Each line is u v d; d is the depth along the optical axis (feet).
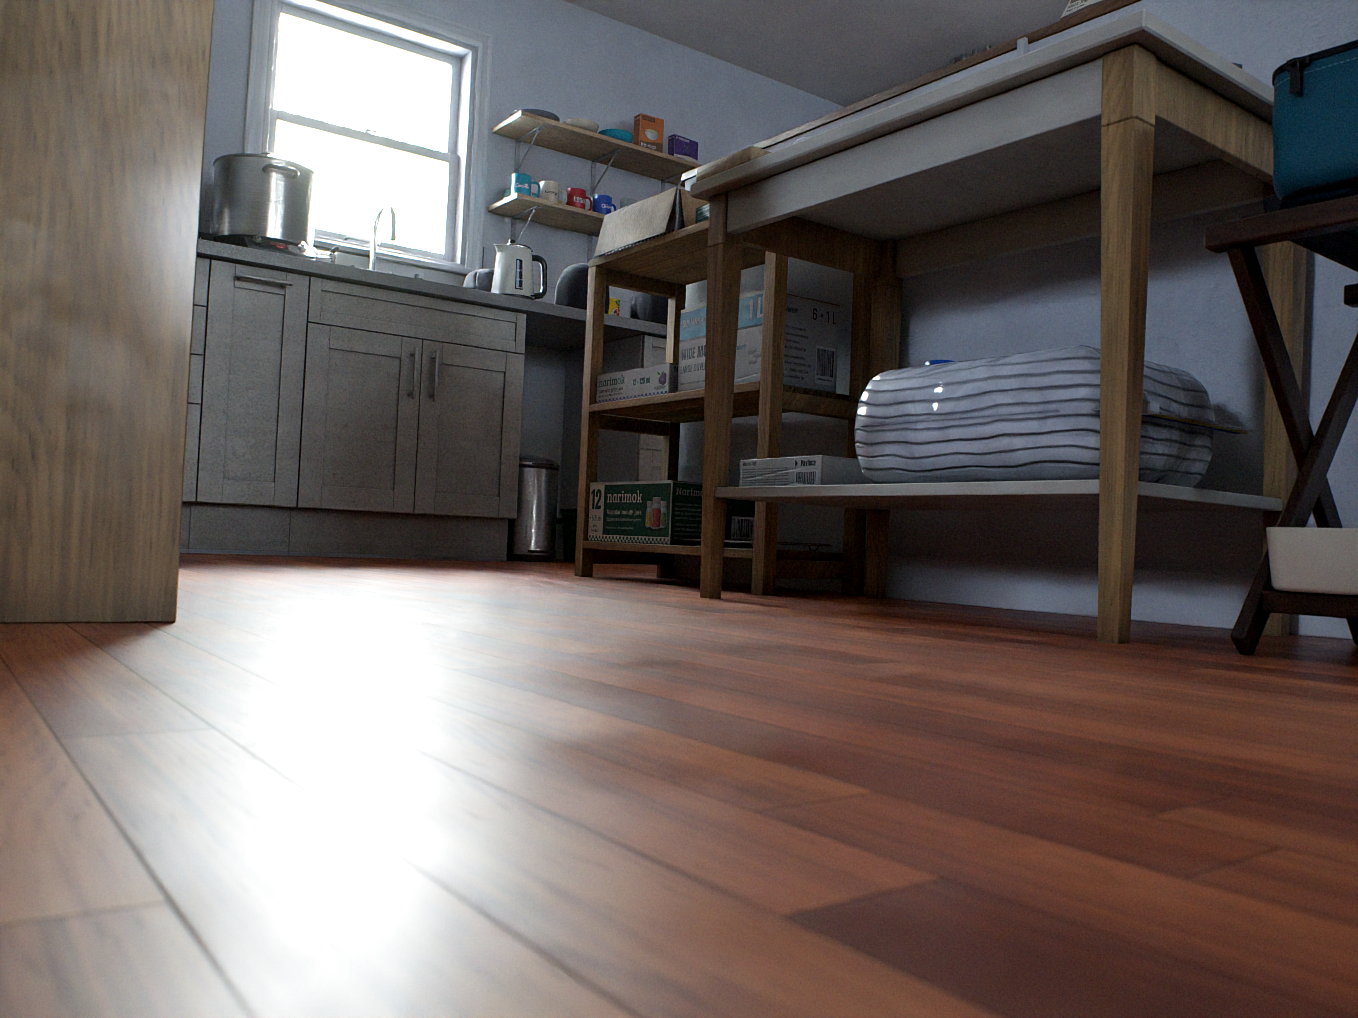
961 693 2.584
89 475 3.314
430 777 1.472
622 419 9.080
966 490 4.901
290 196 11.232
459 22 13.910
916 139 5.221
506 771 1.531
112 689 2.078
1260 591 3.940
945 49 15.779
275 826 1.197
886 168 5.372
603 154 14.822
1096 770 1.712
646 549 8.101
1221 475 5.609
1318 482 4.210
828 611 5.603
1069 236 6.183
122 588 3.371
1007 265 6.773
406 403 11.525
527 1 14.496
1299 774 1.736
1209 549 5.641
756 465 6.433
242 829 1.178
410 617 4.088
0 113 3.162
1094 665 3.377
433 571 8.584
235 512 10.691
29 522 3.217
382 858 1.101
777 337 7.089
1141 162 4.305
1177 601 5.741
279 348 10.756
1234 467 5.556
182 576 6.199
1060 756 1.821
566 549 13.319
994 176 5.922
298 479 10.878
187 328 3.482
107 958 0.813
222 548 10.618
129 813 1.217
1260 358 5.473
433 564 10.262
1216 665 3.531
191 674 2.331
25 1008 0.721
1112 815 1.415
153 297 3.420
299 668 2.512
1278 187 3.940
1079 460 4.665
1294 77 3.818
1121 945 0.938
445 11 13.793
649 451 13.402
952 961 0.888
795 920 0.973
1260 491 5.442
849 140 5.497
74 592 3.290
